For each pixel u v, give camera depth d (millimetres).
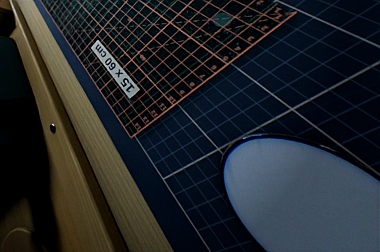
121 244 141
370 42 90
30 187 206
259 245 95
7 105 209
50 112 212
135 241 140
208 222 113
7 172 242
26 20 335
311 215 87
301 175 91
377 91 85
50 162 194
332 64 96
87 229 150
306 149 92
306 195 89
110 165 167
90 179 167
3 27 356
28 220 197
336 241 81
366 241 77
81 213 157
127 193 151
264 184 99
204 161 121
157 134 144
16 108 226
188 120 132
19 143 201
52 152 196
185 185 125
